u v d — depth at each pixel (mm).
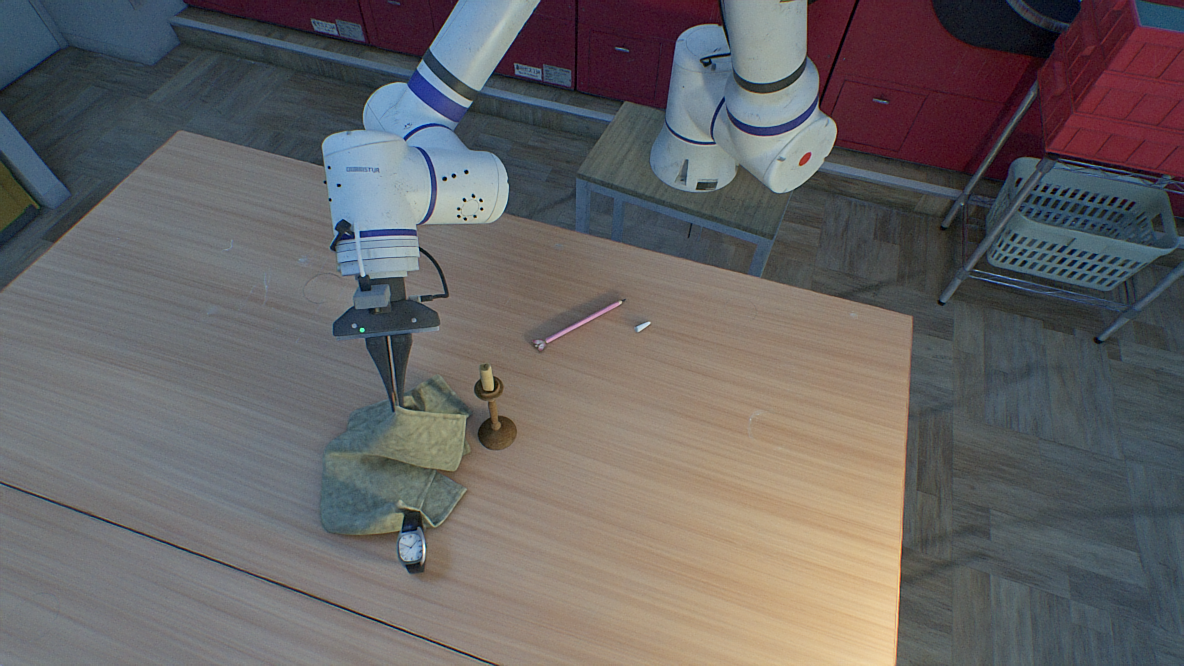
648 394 1061
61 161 2501
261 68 2866
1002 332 2120
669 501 959
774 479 981
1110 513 1780
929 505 1782
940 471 1840
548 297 1172
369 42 2771
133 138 2585
